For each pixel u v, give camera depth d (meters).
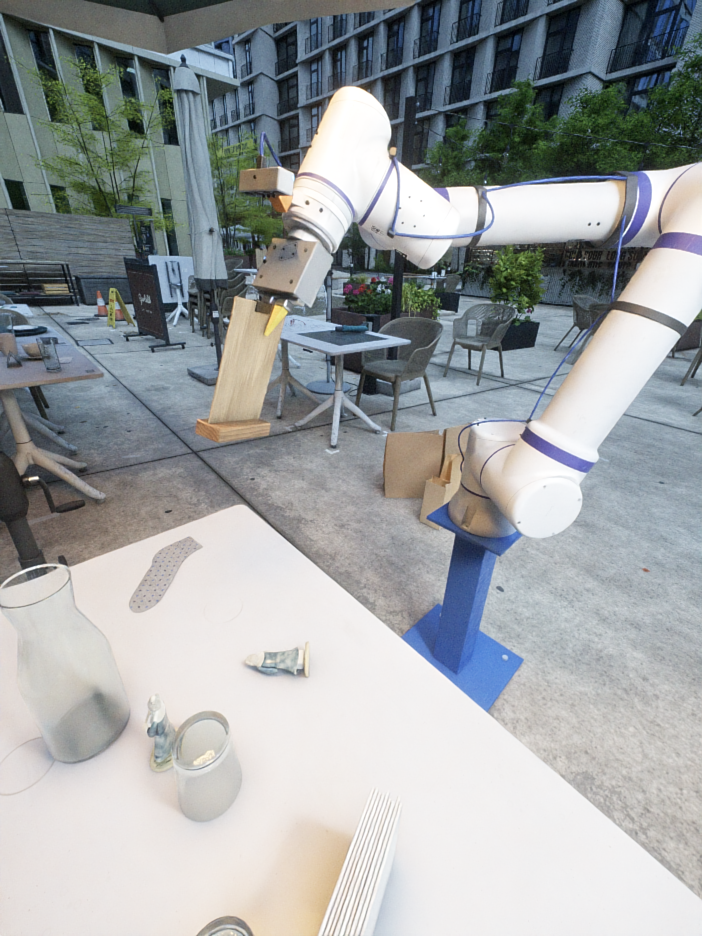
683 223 0.722
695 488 2.693
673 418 3.895
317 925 0.411
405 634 1.561
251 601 0.774
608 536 2.189
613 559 2.021
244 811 0.489
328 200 0.590
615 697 1.385
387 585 1.806
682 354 6.642
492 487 0.965
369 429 3.412
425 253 0.667
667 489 2.668
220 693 0.614
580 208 0.787
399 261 3.906
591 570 1.943
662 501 2.531
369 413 3.757
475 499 1.106
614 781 1.166
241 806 0.493
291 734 0.565
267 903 0.423
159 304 5.426
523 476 0.887
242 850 0.458
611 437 3.427
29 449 2.174
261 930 0.407
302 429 3.365
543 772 0.536
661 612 1.728
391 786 0.515
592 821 0.493
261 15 1.647
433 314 5.743
